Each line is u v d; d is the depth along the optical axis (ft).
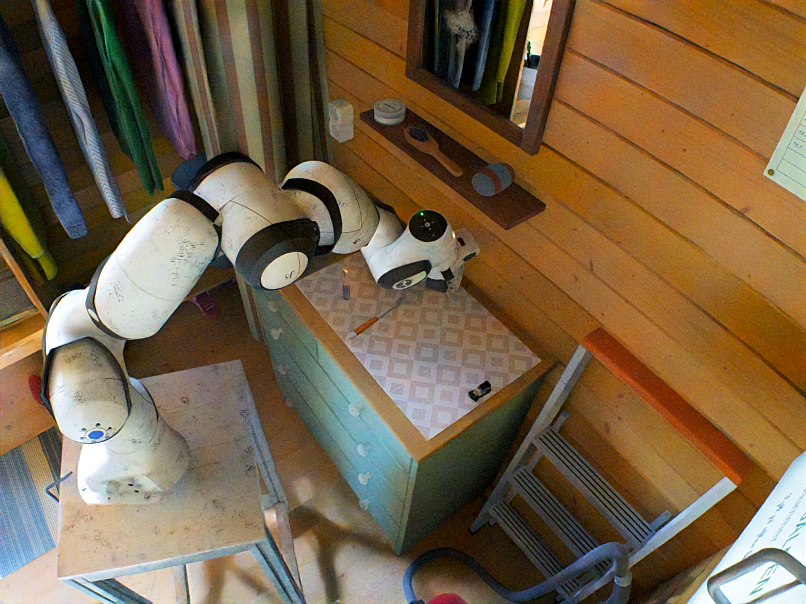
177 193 2.143
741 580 1.090
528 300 4.057
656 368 3.260
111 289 2.099
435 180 4.344
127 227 7.060
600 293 3.396
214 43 4.003
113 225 6.898
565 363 4.011
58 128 5.601
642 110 2.557
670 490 3.603
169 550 2.897
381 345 4.065
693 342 2.931
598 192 3.045
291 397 6.339
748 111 2.103
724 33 2.022
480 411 3.733
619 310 3.321
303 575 5.532
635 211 2.886
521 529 5.157
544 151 3.246
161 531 2.966
